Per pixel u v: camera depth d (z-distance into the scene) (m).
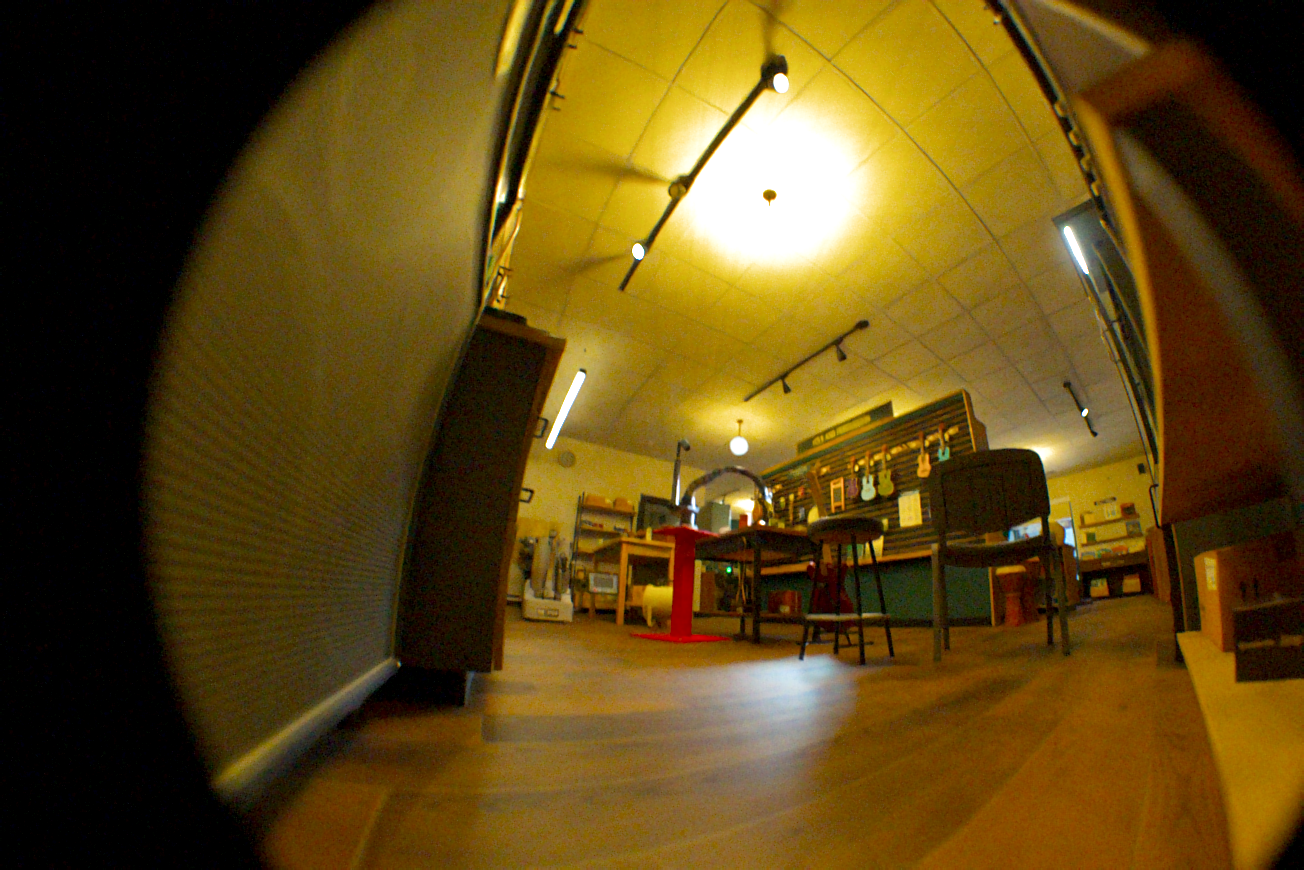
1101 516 6.897
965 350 3.925
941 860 0.234
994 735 0.522
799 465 5.600
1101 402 4.607
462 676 0.565
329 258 0.138
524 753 0.423
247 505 0.114
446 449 0.619
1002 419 5.400
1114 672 0.761
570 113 1.614
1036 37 0.210
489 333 0.706
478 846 0.207
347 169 0.114
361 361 0.231
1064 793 0.295
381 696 0.472
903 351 4.046
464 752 0.376
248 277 0.078
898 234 2.591
